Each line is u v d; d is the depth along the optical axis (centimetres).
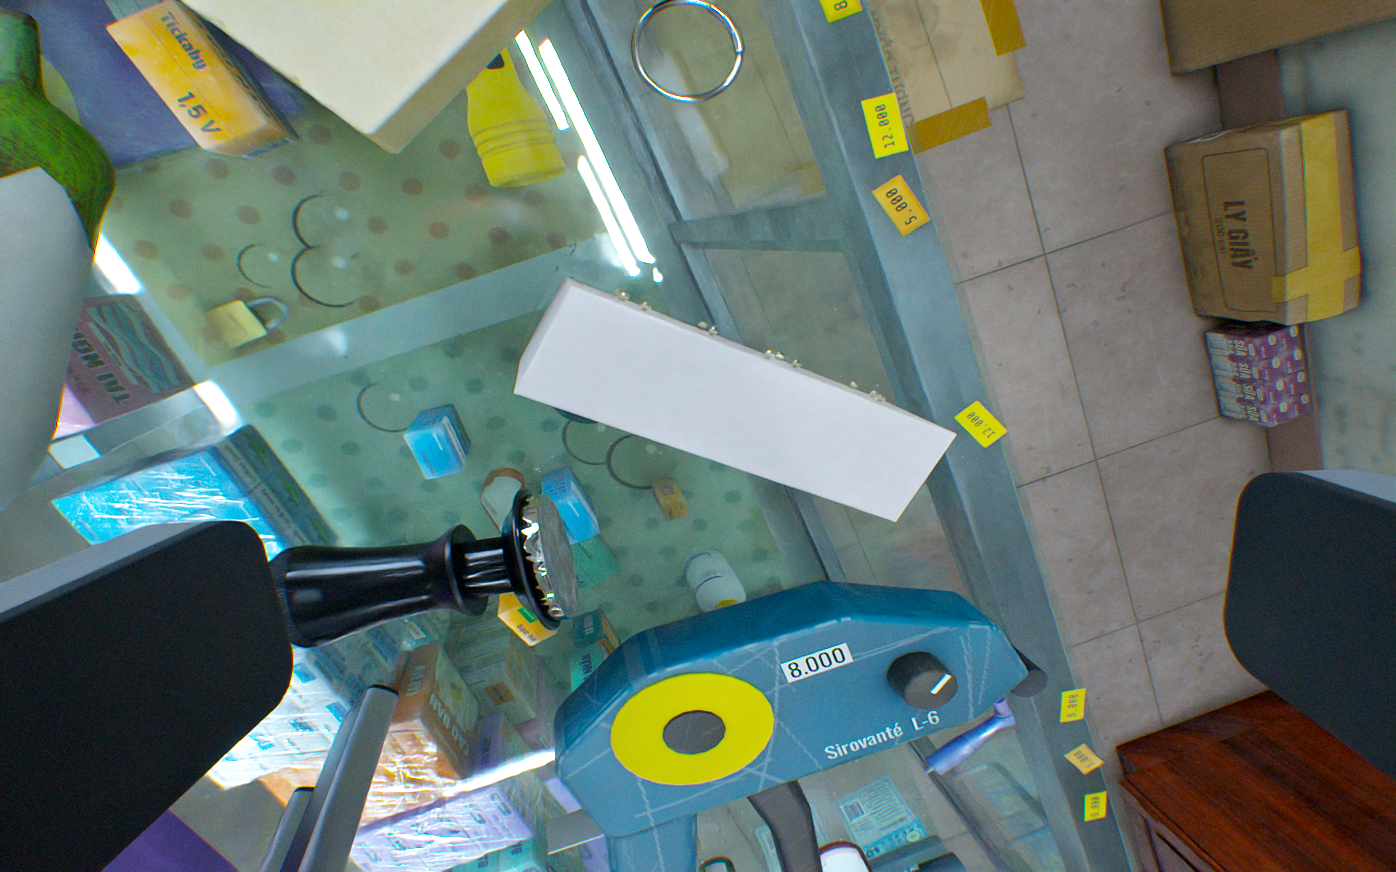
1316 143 105.4
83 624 5.3
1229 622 7.2
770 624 30.7
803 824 34.6
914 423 24.1
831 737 32.0
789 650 30.1
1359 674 5.7
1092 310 131.5
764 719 30.9
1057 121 118.9
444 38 20.4
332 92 20.3
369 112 20.6
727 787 32.1
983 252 124.5
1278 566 6.5
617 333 21.5
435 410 51.7
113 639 5.5
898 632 30.7
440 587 26.2
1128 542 150.9
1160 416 141.6
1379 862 132.1
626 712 29.7
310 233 68.6
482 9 20.3
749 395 22.8
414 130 24.0
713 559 83.6
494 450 78.6
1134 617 158.1
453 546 26.5
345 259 69.8
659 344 21.8
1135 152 122.8
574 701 32.3
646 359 21.9
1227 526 153.6
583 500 52.0
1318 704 6.2
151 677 5.9
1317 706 6.2
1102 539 149.5
